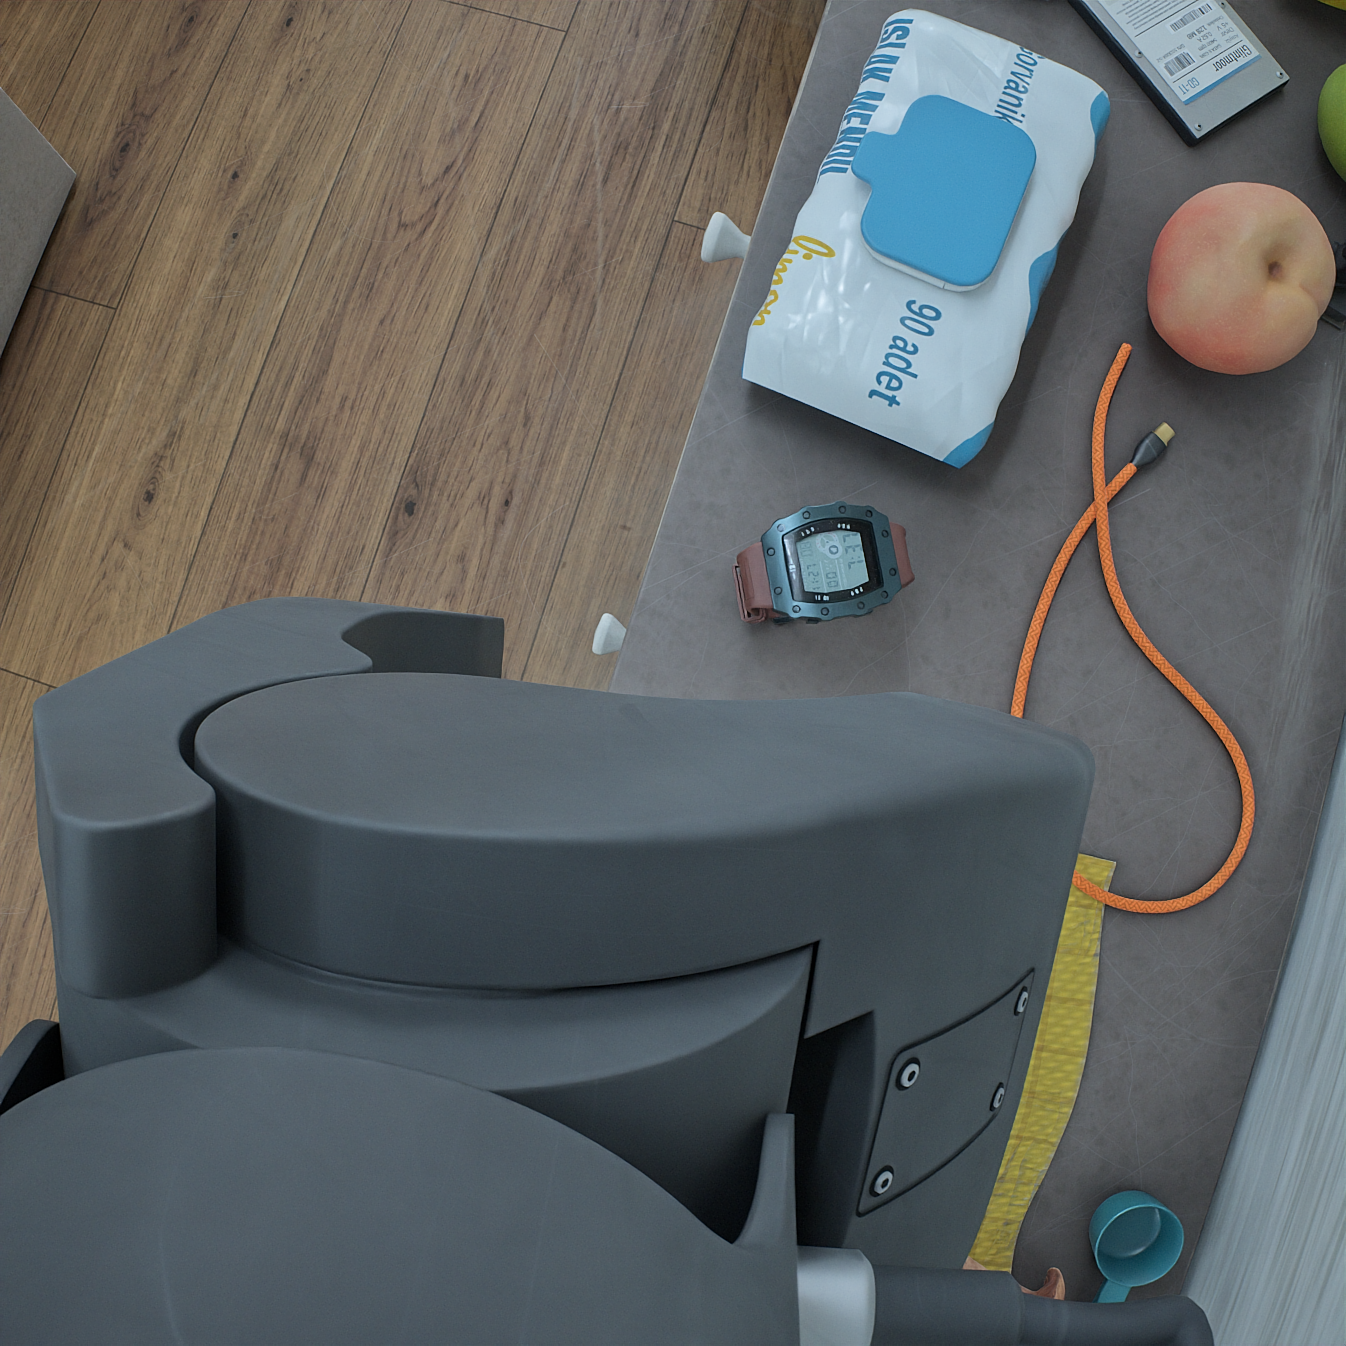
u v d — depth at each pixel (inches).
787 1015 3.66
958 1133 5.04
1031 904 5.01
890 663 19.87
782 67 53.67
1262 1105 19.21
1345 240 19.46
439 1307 2.05
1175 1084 19.45
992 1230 19.05
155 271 51.57
